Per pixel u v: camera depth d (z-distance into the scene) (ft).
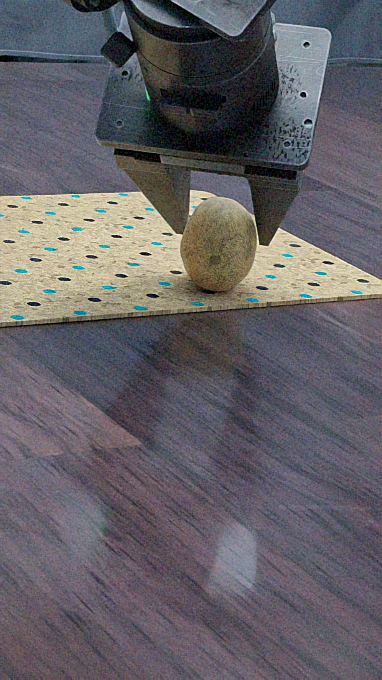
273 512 2.052
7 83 4.438
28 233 3.065
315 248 3.197
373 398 2.476
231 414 2.347
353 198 3.658
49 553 1.877
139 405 2.339
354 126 4.431
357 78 5.163
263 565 1.911
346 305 2.901
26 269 2.853
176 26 2.254
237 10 2.233
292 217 3.438
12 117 4.042
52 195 3.346
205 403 2.376
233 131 2.520
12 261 2.888
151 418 2.298
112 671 1.651
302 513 2.059
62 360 2.475
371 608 1.842
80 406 2.310
